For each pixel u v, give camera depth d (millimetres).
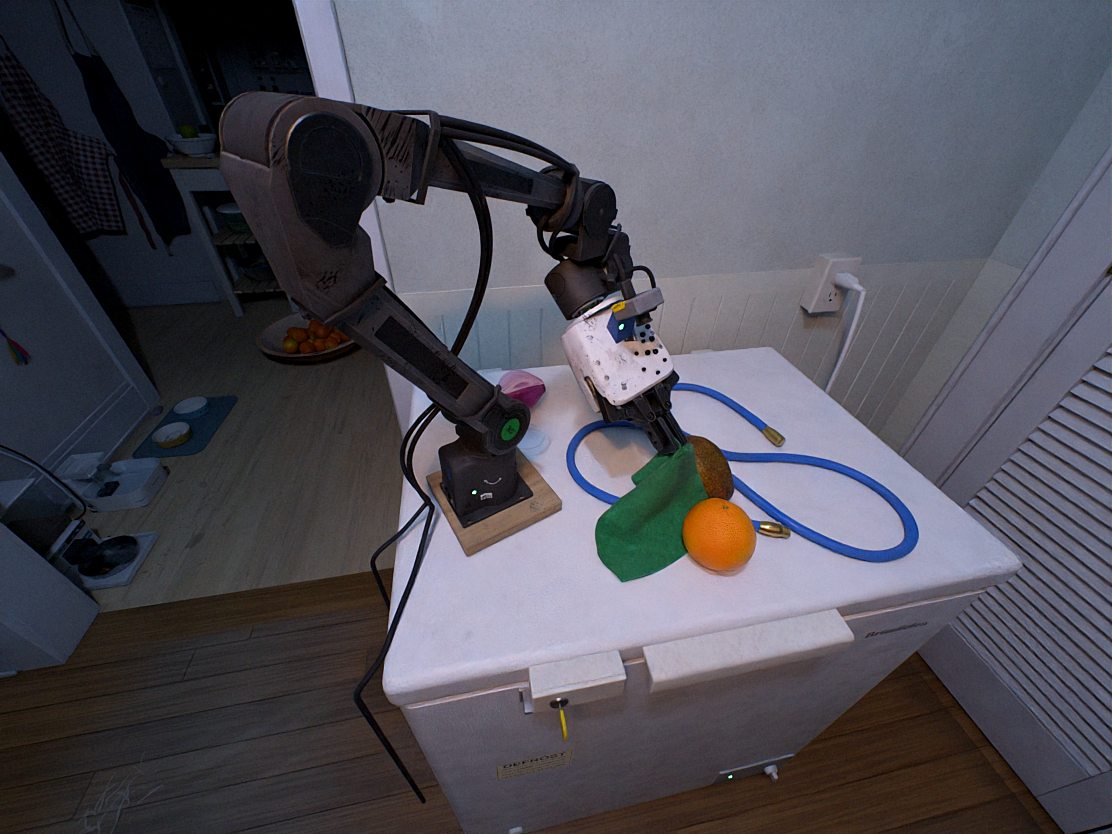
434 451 631
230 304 2943
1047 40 706
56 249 1645
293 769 998
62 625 1163
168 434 1884
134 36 2181
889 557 488
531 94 622
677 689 539
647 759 717
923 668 1185
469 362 862
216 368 2318
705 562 460
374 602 1311
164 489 1652
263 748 1028
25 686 1124
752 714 672
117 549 1422
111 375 1859
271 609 1287
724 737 725
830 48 656
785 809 954
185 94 2586
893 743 1051
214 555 1432
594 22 587
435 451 631
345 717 1080
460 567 484
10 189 1498
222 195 2715
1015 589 976
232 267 2888
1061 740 914
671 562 490
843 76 682
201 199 2634
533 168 679
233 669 1162
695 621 441
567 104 637
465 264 748
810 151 742
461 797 648
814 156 748
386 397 2132
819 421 696
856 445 652
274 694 1117
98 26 2140
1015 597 972
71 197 2415
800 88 681
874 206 825
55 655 1143
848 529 531
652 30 604
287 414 2018
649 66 628
